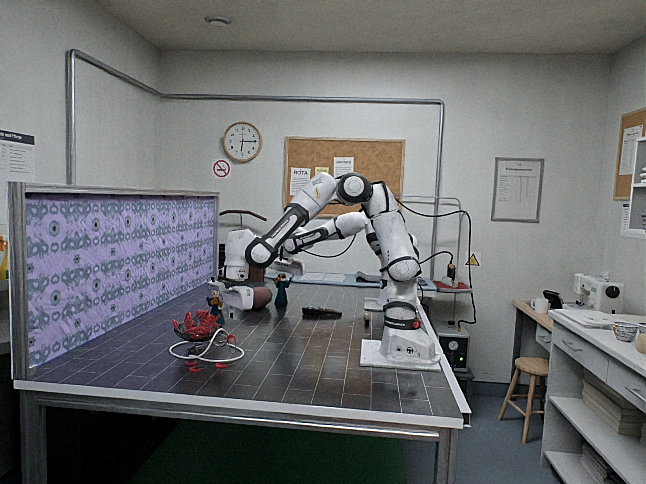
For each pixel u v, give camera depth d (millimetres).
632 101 2982
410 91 3425
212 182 3634
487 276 3498
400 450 2301
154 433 2826
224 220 3653
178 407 1336
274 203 3602
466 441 2878
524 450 2799
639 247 2829
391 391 1397
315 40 3227
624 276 2975
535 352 3517
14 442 2243
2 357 2141
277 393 1351
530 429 3065
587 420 2303
